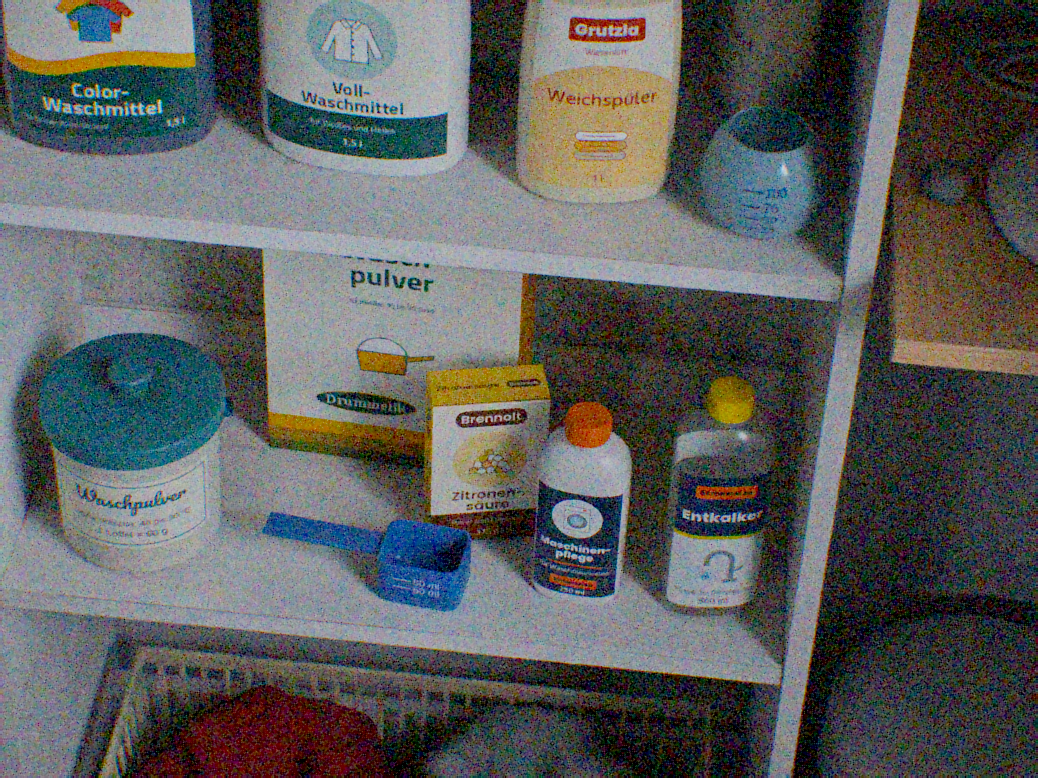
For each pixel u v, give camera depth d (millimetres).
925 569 2086
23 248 1785
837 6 1726
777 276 1548
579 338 1952
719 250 1563
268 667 2170
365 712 2223
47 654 1979
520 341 1824
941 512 2043
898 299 1500
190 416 1758
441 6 1529
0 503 1789
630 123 1553
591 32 1508
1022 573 2077
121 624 2234
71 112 1591
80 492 1776
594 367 1960
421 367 1850
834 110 1683
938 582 2094
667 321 1932
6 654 1849
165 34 1559
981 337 1476
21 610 1881
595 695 2151
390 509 1881
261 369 1997
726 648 1786
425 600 1796
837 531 2069
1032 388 1949
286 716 2142
